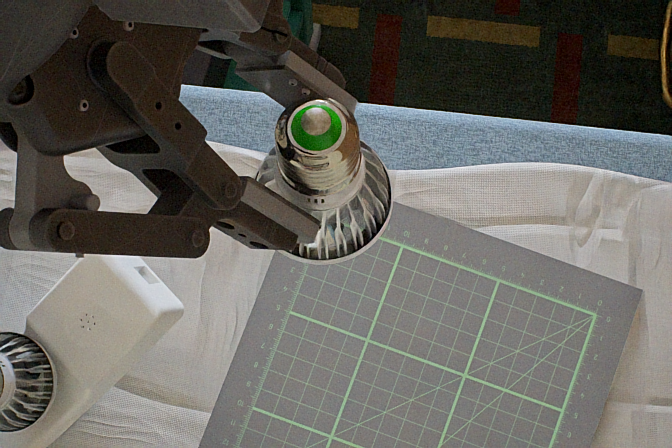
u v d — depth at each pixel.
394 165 0.774
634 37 1.697
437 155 0.775
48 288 0.760
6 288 0.760
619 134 0.778
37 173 0.414
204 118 0.780
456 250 0.759
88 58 0.417
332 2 1.710
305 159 0.470
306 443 0.738
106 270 0.709
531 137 0.776
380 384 0.744
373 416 0.740
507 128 0.778
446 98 1.683
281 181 0.495
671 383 0.746
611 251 0.762
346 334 0.750
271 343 0.749
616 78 1.686
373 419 0.740
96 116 0.421
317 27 1.607
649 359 0.749
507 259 0.758
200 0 0.341
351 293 0.754
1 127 0.416
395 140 0.777
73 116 0.415
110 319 0.707
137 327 0.704
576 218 0.765
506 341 0.748
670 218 0.765
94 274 0.710
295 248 0.516
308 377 0.745
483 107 1.680
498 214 0.766
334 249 0.513
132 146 0.451
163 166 0.447
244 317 0.756
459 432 0.738
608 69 1.689
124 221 0.428
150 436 0.743
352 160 0.478
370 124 0.779
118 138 0.429
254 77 0.488
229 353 0.752
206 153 0.450
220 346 0.753
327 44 1.698
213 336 0.754
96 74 0.417
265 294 0.755
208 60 1.357
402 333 0.750
